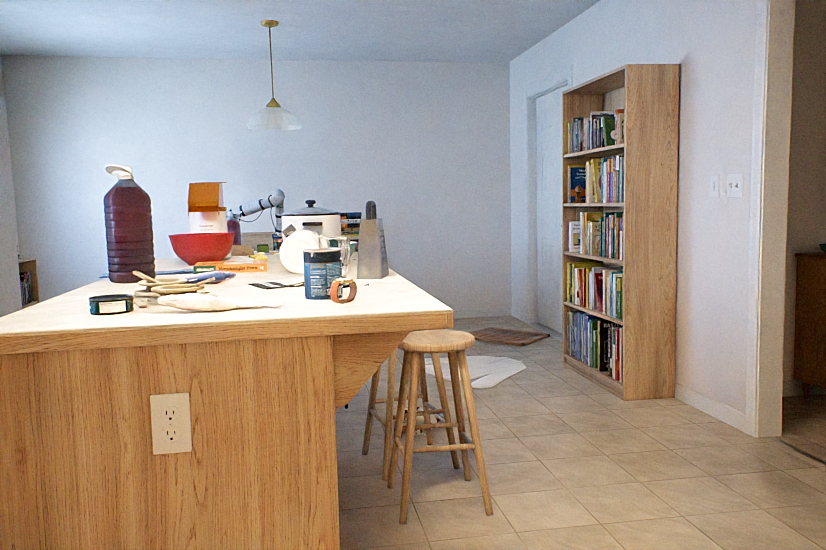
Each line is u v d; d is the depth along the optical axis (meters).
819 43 3.755
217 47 5.751
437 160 6.602
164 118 6.164
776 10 3.073
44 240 6.096
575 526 2.411
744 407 3.342
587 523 2.432
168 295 1.426
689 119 3.695
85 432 1.303
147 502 1.334
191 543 1.355
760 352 3.219
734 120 3.327
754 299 3.218
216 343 1.327
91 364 1.293
